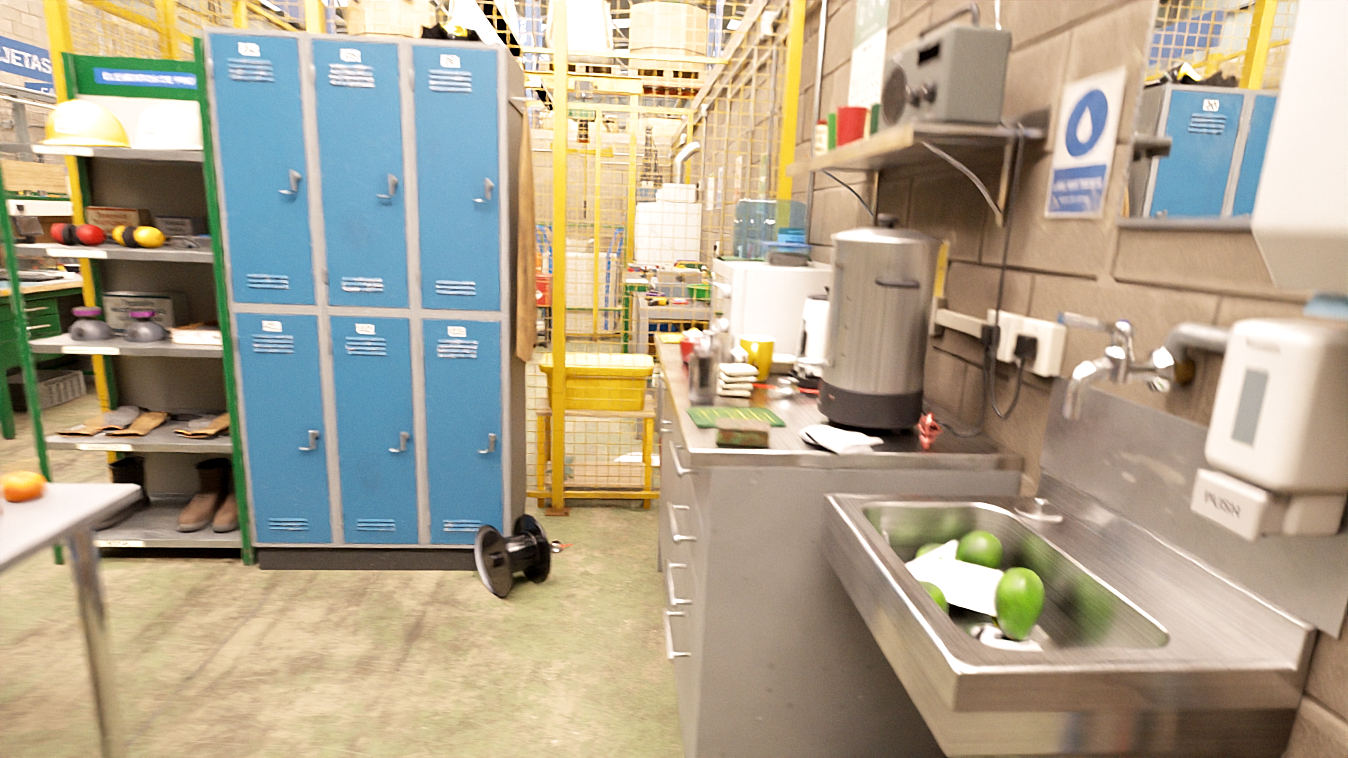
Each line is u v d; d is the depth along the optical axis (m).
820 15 2.680
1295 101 0.634
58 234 2.369
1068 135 1.160
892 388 1.328
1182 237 0.924
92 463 3.525
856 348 1.330
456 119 2.252
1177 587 0.899
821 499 1.257
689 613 1.517
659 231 6.467
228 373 2.427
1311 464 0.677
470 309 2.386
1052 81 1.214
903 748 1.385
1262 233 0.666
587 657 2.130
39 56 4.859
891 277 1.283
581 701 1.934
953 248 1.560
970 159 1.493
